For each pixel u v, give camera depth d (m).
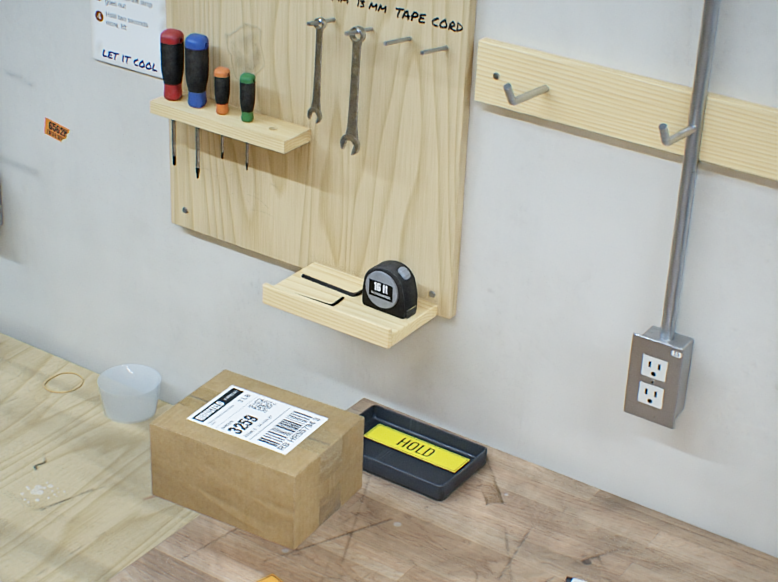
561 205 2.029
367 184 2.175
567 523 2.060
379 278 2.129
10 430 2.483
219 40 2.232
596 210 2.002
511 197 2.069
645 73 1.893
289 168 2.245
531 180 2.041
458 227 2.123
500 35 1.988
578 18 1.917
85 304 2.636
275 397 1.919
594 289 2.047
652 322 2.015
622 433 2.105
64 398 2.573
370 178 2.168
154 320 2.553
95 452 2.437
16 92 2.542
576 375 2.114
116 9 2.344
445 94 2.046
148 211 2.468
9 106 2.564
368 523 2.044
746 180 1.869
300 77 2.173
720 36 1.821
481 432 2.245
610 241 2.007
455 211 2.106
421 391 2.281
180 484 1.871
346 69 2.123
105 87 2.422
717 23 1.817
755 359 1.950
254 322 2.424
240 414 1.880
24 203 2.630
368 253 2.219
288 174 2.250
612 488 2.148
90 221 2.553
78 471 2.390
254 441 1.829
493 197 2.085
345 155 2.178
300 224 2.272
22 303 2.730
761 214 1.874
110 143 2.461
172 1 2.256
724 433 2.014
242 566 1.955
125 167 2.461
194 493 1.865
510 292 2.126
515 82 1.979
